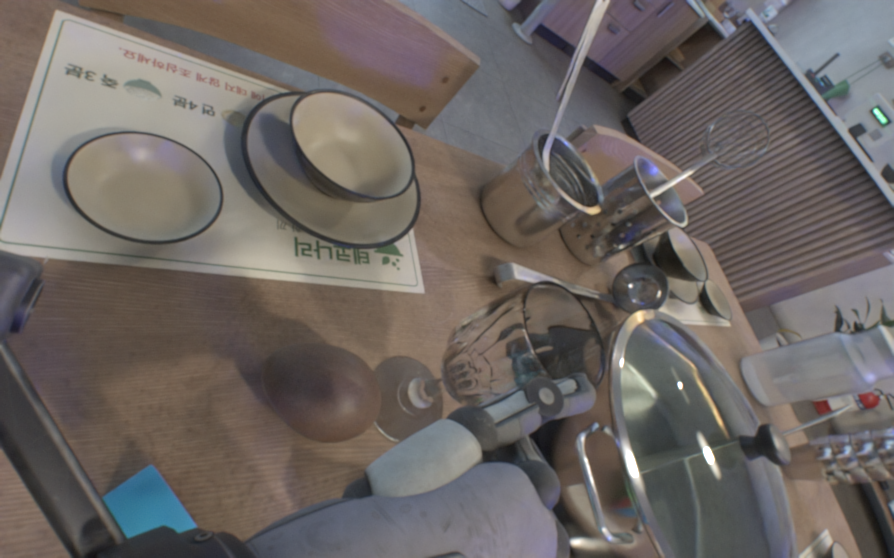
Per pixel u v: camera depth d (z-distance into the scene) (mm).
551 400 141
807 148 2498
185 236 263
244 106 367
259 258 312
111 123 291
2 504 185
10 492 188
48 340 221
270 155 345
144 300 255
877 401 3005
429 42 505
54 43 293
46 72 281
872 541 2765
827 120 2435
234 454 247
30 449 74
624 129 3535
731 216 2780
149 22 1234
